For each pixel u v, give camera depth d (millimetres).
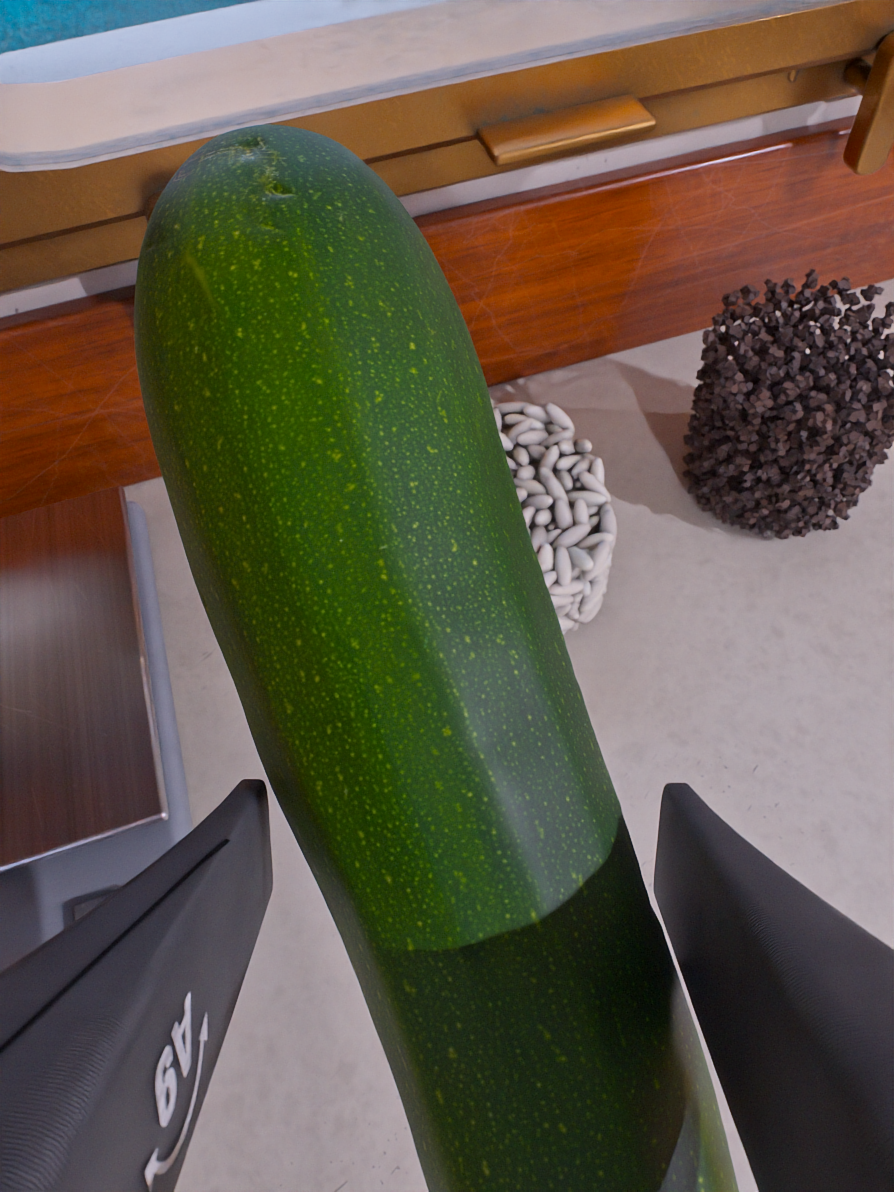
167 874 85
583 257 350
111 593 309
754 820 272
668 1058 90
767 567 328
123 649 294
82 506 334
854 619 312
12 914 254
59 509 334
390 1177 223
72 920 252
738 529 339
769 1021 72
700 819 99
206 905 83
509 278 346
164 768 279
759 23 283
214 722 303
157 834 266
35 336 299
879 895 256
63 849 256
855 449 286
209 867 87
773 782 279
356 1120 231
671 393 386
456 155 302
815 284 311
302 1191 222
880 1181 53
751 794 277
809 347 307
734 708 295
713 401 305
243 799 103
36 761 272
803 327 298
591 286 364
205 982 82
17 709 283
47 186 253
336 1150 227
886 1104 56
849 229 385
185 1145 76
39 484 353
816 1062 63
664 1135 86
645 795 279
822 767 281
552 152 274
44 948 72
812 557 329
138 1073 64
